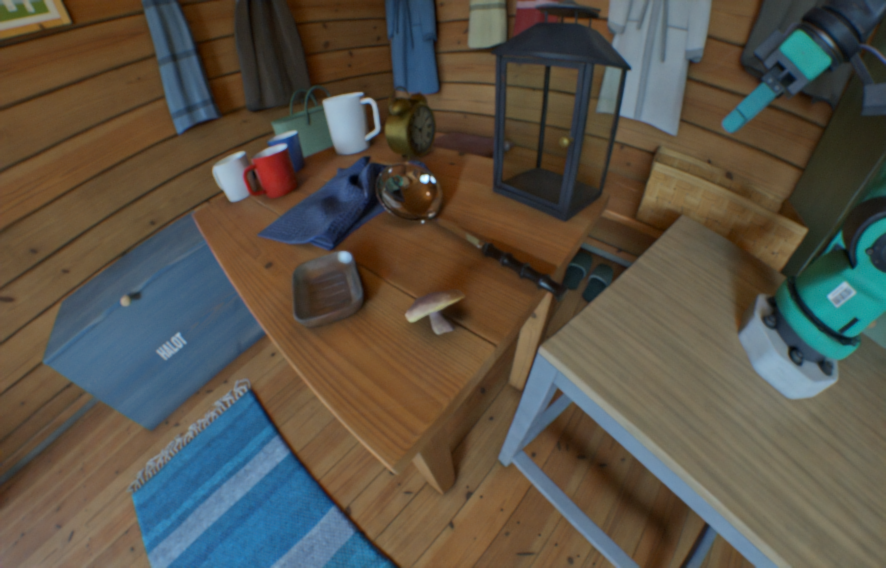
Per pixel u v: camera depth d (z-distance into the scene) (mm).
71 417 670
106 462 603
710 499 189
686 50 591
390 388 224
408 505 663
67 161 483
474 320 273
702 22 500
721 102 663
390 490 693
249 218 461
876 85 93
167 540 481
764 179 692
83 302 557
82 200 571
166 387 764
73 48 358
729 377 276
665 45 618
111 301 552
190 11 574
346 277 317
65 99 405
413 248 358
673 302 375
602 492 651
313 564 524
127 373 623
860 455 156
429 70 1251
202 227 462
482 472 727
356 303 267
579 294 1208
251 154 1100
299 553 540
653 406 267
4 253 387
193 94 716
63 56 347
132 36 476
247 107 924
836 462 163
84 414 719
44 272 514
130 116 605
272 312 288
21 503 391
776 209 627
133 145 660
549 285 284
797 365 223
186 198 935
